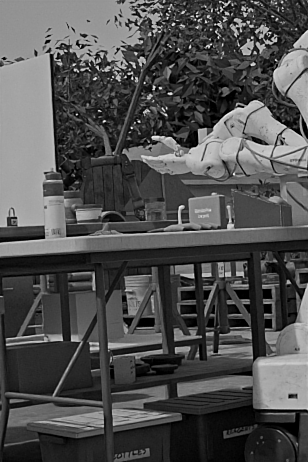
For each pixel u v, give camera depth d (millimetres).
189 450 3672
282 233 3523
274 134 3741
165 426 3486
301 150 3262
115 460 3368
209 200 3822
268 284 9644
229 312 9865
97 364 5476
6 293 9271
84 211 4136
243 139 3359
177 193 13319
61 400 3294
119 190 13671
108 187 13564
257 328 4576
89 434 3293
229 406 3681
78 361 4112
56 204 3683
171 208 13239
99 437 3334
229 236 3374
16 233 3822
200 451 3639
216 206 3793
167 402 3760
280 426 3346
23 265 3418
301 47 3504
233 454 3715
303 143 3702
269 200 3656
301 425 3275
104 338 3143
